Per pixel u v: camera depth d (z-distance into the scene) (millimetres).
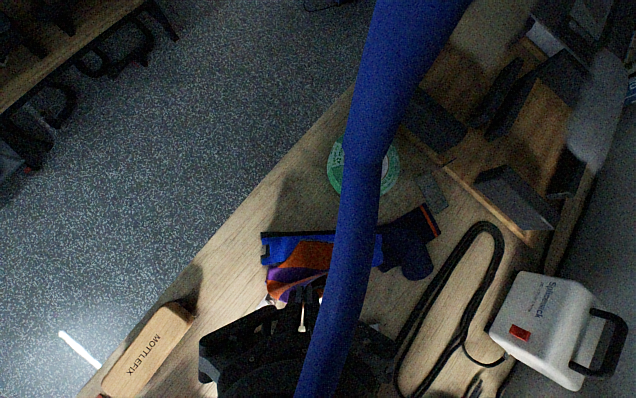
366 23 1522
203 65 1287
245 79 1313
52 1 766
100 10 945
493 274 367
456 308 357
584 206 436
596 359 290
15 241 984
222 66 1304
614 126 515
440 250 369
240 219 329
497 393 336
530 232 387
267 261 260
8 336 914
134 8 987
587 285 362
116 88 1185
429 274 354
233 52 1330
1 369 886
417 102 322
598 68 445
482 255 380
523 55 462
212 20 1346
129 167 1131
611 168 457
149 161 1153
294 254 285
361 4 1547
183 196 1153
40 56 857
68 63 924
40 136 1080
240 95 1291
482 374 345
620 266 336
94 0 948
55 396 907
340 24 1486
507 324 325
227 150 1228
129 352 243
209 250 315
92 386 262
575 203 435
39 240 1004
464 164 387
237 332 124
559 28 436
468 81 421
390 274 350
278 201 342
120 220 1083
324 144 368
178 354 286
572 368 250
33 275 975
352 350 138
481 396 339
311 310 158
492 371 349
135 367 242
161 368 280
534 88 450
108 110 1160
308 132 367
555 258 404
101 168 1107
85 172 1091
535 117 436
